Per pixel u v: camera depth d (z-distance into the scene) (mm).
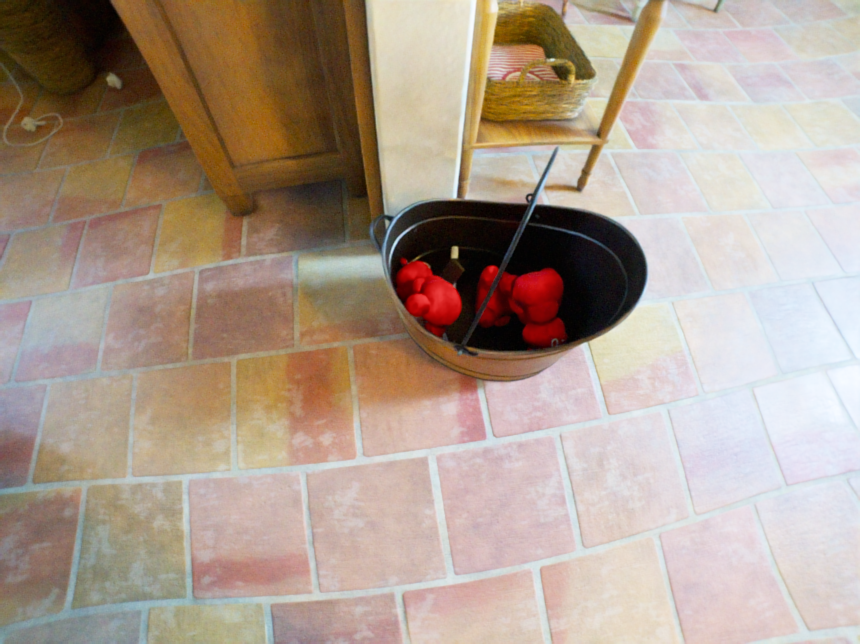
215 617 716
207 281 1023
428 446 872
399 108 671
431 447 872
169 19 611
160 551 762
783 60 1526
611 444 873
